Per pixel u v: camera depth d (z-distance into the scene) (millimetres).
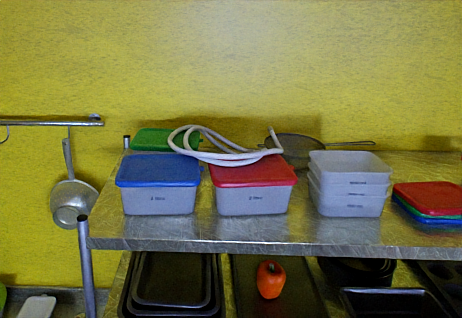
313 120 1150
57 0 1090
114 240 730
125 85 1152
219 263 1029
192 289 987
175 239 723
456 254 696
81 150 1223
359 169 1019
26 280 1386
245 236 731
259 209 826
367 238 722
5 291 1288
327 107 1136
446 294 956
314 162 1066
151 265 1075
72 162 1237
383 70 1094
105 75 1146
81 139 1212
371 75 1101
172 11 1081
